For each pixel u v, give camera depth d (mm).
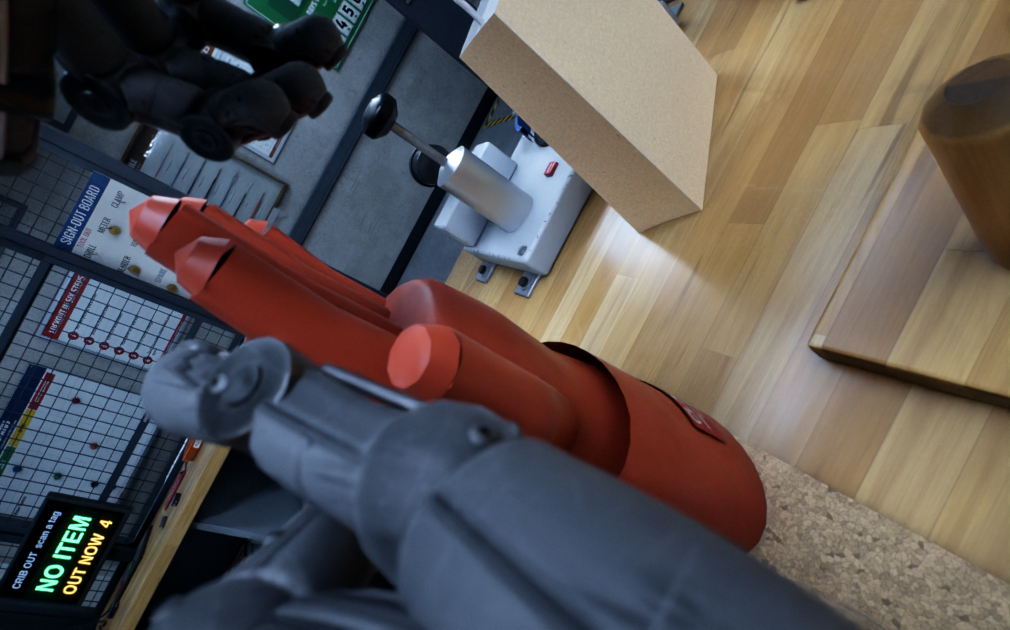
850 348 231
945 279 213
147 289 1857
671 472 204
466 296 195
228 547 2274
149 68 106
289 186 3444
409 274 3802
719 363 303
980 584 177
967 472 194
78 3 92
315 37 115
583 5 319
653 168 344
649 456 197
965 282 206
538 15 289
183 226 134
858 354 227
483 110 3950
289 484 53
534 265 491
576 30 310
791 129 336
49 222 2911
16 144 95
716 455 234
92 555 1818
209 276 119
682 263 363
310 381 59
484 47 291
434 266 3429
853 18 334
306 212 3507
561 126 332
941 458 202
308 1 3240
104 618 1936
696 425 237
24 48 80
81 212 1751
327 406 55
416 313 176
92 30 94
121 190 1788
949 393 209
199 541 2209
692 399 307
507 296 554
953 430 203
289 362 58
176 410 64
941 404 210
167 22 113
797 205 307
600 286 429
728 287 322
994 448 191
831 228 283
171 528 1528
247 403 57
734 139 375
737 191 351
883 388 229
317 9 3273
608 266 432
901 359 213
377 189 3718
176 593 2214
